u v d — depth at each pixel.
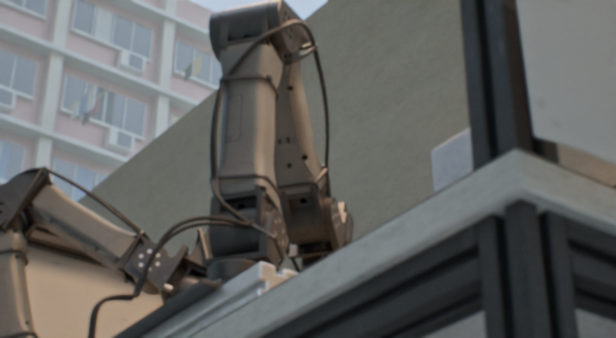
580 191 0.717
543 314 0.663
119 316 2.159
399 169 3.007
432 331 0.783
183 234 3.908
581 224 0.721
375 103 3.195
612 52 0.775
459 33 2.975
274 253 1.135
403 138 3.035
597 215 0.718
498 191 0.698
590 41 0.758
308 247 1.412
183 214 3.954
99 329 2.119
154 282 1.613
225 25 1.280
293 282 0.866
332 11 3.547
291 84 1.348
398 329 0.798
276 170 1.374
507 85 0.721
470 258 0.731
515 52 0.738
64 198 1.699
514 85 0.723
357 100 3.275
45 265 2.113
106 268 2.182
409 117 3.042
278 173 1.375
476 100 0.744
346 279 0.809
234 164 1.189
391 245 0.775
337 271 0.821
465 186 0.727
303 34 1.354
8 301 1.618
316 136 3.397
